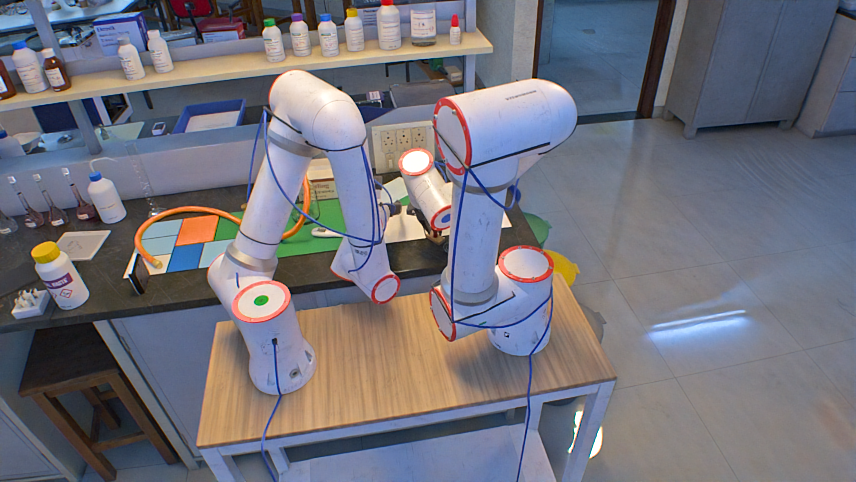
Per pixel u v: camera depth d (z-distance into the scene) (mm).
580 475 1393
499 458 1596
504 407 1115
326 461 1606
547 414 1991
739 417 1934
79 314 1285
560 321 1246
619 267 2628
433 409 1071
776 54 3308
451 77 4192
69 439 1620
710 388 2044
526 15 3291
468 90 1718
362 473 1572
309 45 1477
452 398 1089
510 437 1651
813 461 1771
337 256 1260
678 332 2281
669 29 3498
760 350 2179
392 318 1272
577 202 3084
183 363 1500
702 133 3725
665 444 1867
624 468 1804
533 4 3254
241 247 1090
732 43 3209
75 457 1794
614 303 2435
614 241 2791
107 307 1303
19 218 1639
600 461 1830
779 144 3582
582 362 1149
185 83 1403
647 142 3634
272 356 1055
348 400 1093
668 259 2662
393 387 1116
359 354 1189
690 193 3125
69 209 1667
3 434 1569
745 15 3101
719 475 1760
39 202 1640
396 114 1750
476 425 1966
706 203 3039
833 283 2475
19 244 1527
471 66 1668
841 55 3268
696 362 2148
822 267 2569
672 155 3486
